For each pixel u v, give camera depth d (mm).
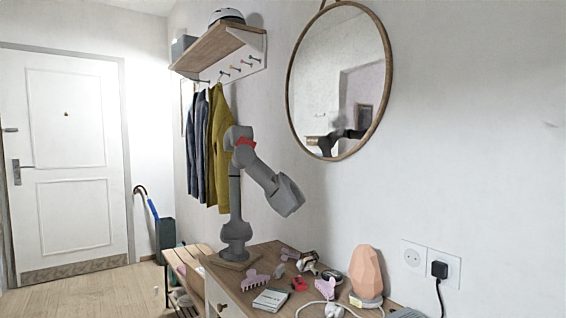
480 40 660
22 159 2507
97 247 2866
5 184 2472
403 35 818
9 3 2398
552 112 565
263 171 922
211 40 1512
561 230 564
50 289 2546
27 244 2575
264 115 1488
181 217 3044
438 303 779
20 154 2497
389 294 909
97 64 2739
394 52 845
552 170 570
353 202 1013
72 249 2759
